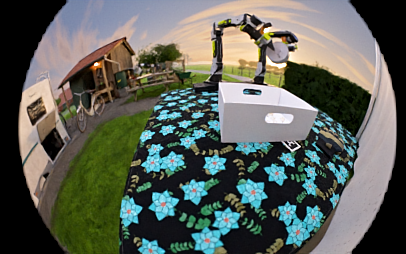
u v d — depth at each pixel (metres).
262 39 0.361
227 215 0.143
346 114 0.700
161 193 0.176
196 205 0.160
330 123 0.379
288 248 0.063
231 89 0.453
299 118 0.241
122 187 0.786
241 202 0.161
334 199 0.092
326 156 0.206
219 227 0.125
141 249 0.074
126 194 0.159
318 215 0.088
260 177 0.201
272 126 0.262
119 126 1.798
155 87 4.794
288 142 0.285
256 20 0.303
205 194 0.179
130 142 1.392
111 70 3.283
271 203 0.148
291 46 0.381
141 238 0.092
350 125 0.636
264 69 0.765
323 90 1.055
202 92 0.733
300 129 0.262
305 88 1.458
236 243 0.098
